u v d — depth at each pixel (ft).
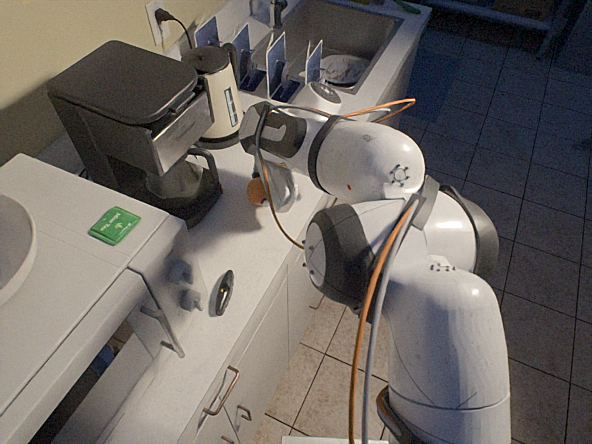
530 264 6.822
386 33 5.561
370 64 4.778
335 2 5.620
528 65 10.215
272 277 3.118
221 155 3.863
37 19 2.976
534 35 11.049
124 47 2.888
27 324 1.919
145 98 2.564
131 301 2.095
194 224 3.321
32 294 2.009
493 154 8.333
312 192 3.622
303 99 2.694
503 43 10.787
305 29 5.884
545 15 9.787
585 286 6.603
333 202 3.992
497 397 1.223
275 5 5.004
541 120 8.990
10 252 2.051
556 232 7.220
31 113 3.183
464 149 8.400
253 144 2.435
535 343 6.029
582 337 6.100
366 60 5.923
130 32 3.779
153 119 2.508
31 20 2.940
